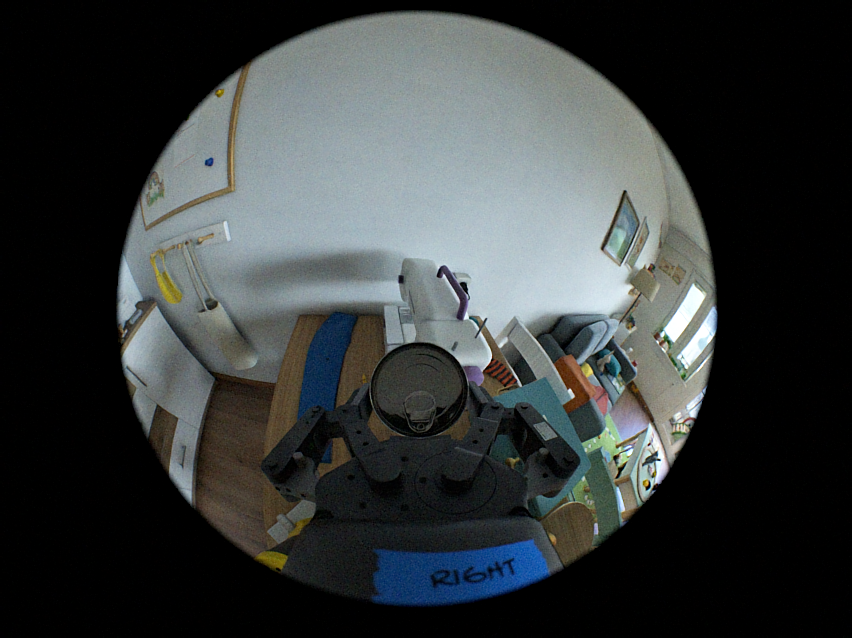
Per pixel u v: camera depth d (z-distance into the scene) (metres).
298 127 0.221
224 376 0.789
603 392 0.809
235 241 0.355
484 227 0.525
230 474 0.341
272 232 0.390
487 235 0.547
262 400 0.838
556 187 0.432
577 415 0.651
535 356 0.561
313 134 0.250
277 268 0.468
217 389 0.711
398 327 0.540
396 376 0.128
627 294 1.282
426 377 0.130
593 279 0.847
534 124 0.274
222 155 0.160
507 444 0.267
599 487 0.147
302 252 0.462
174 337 0.375
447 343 0.263
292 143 0.246
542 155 0.351
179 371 0.374
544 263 0.673
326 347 0.510
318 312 0.625
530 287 0.760
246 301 0.505
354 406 0.099
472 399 0.114
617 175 0.343
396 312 0.592
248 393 0.825
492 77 0.172
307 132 0.240
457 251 0.572
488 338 0.694
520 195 0.455
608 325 0.964
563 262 0.690
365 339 0.584
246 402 0.770
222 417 0.591
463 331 0.290
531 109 0.236
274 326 0.619
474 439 0.061
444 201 0.451
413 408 0.118
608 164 0.317
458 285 0.322
